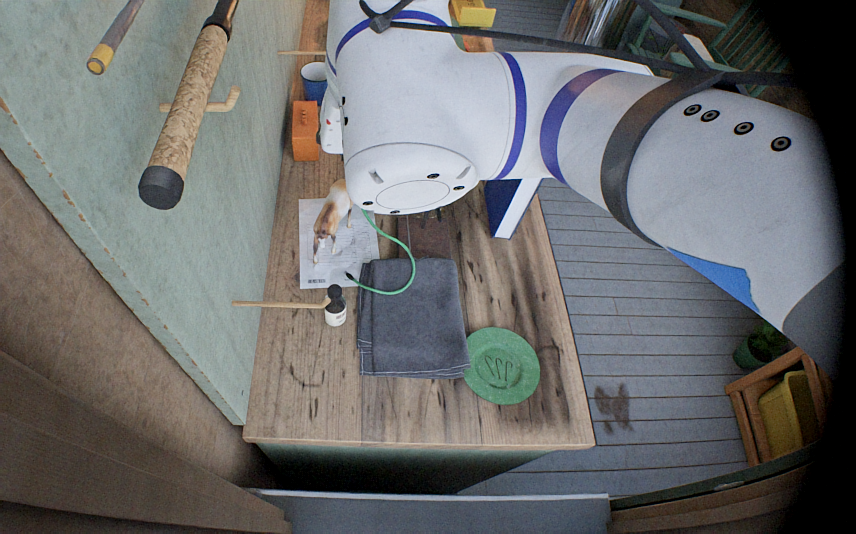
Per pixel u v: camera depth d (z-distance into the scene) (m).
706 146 0.169
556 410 0.757
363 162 0.307
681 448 1.559
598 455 1.560
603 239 2.059
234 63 0.599
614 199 0.229
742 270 0.154
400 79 0.300
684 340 1.788
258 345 0.822
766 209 0.139
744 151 0.152
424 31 0.309
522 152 0.319
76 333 0.316
